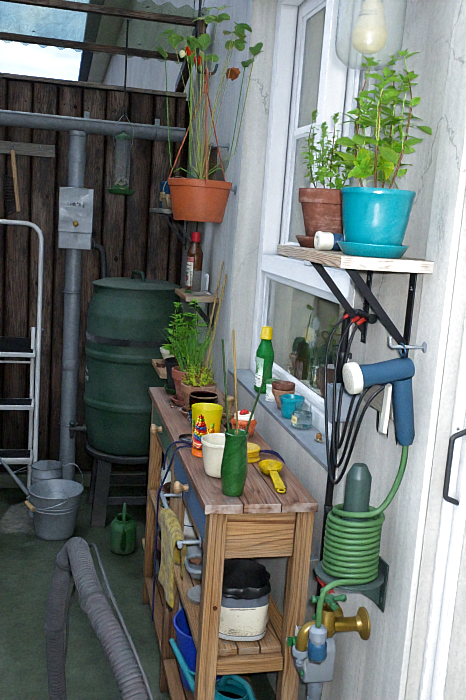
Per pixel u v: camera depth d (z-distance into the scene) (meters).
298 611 1.731
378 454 1.438
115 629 0.951
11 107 3.494
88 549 1.097
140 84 6.100
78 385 3.796
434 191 1.229
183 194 2.062
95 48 3.349
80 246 3.480
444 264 1.189
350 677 1.541
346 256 1.189
